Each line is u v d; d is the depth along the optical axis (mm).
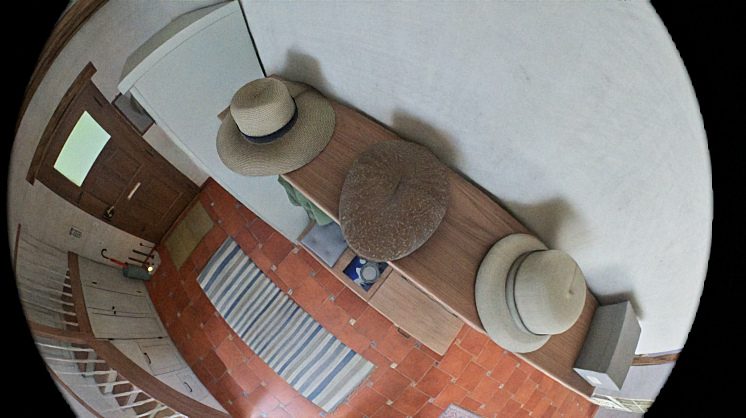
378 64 385
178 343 1626
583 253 306
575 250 324
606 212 210
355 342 1782
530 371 1449
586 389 183
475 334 1750
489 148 361
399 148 407
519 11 139
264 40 534
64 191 559
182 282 1962
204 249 2147
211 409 1176
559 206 307
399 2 239
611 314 218
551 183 294
